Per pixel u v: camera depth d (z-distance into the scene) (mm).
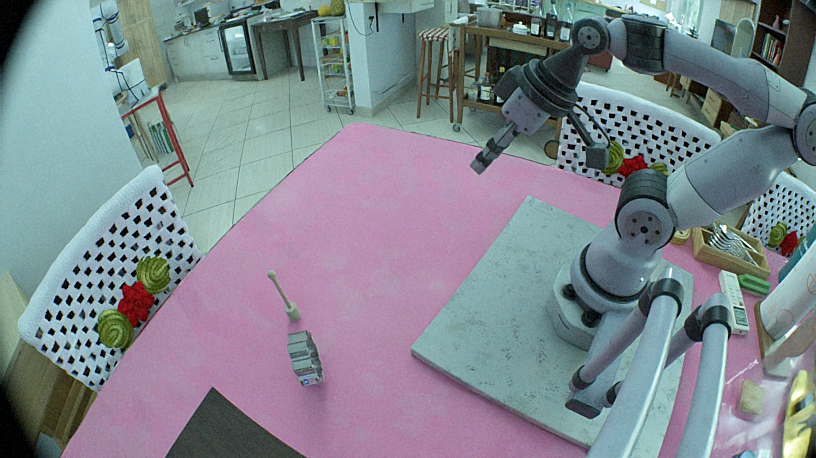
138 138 2285
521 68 310
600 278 367
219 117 2923
